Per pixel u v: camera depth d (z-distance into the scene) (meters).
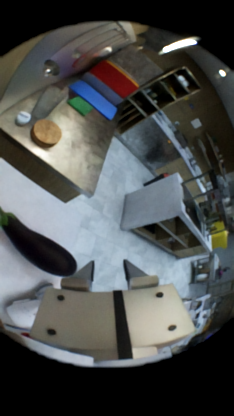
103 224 1.943
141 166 3.231
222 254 5.736
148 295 0.096
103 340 0.052
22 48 0.130
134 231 2.325
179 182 1.794
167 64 1.732
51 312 0.074
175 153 2.817
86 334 0.057
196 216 1.962
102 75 1.026
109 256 1.823
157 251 2.623
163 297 0.091
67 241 0.537
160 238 2.370
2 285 0.291
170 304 0.081
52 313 0.074
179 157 2.866
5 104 0.419
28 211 0.467
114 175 2.445
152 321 0.067
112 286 1.667
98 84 1.081
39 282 0.394
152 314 0.074
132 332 0.059
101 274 1.635
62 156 0.652
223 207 1.540
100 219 1.937
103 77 1.044
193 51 0.900
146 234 2.284
